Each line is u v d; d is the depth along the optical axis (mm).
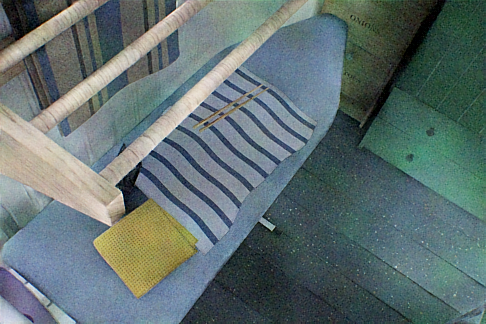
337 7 1956
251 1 1409
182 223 1013
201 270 965
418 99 1859
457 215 2162
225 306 1802
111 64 492
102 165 1063
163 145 1112
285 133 1179
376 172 2230
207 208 1040
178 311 915
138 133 1122
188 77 1337
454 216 2157
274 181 1101
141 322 895
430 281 1970
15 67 731
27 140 413
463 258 2048
